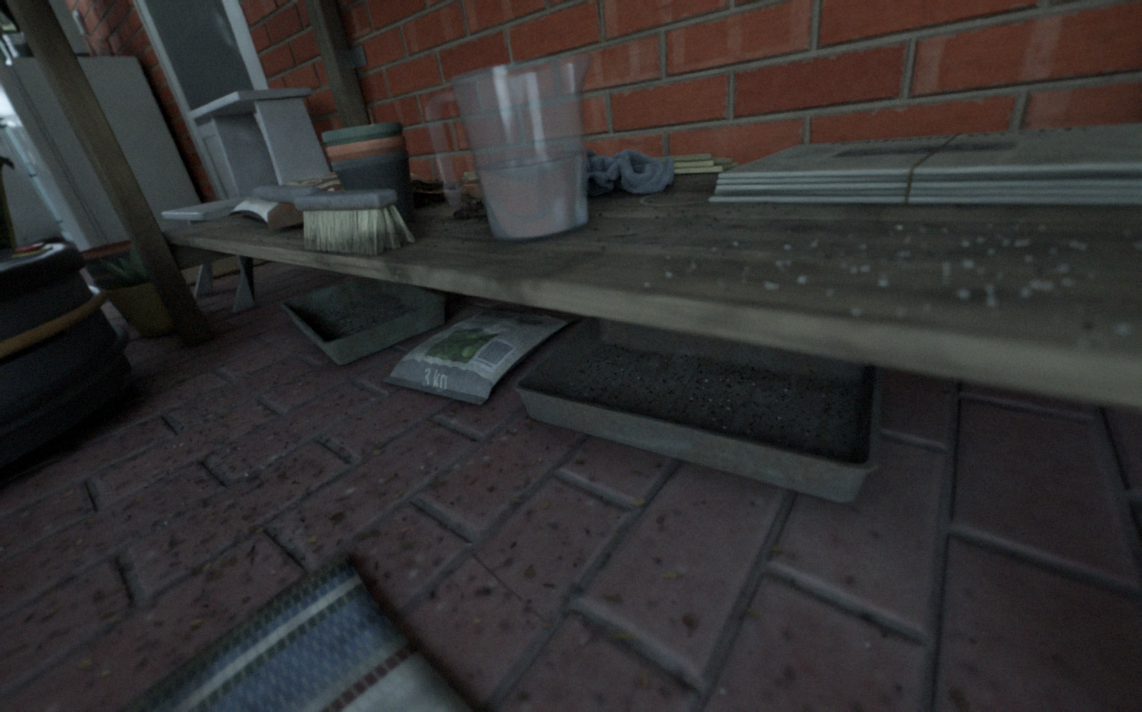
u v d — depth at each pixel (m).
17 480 0.630
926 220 0.326
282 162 1.233
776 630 0.321
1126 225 0.266
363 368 0.792
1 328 0.598
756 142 0.686
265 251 0.634
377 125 0.564
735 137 0.701
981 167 0.333
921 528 0.375
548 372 0.621
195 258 1.013
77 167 1.988
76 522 0.535
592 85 0.812
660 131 0.772
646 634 0.330
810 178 0.417
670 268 0.312
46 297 0.662
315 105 1.383
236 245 0.700
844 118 0.610
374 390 0.721
